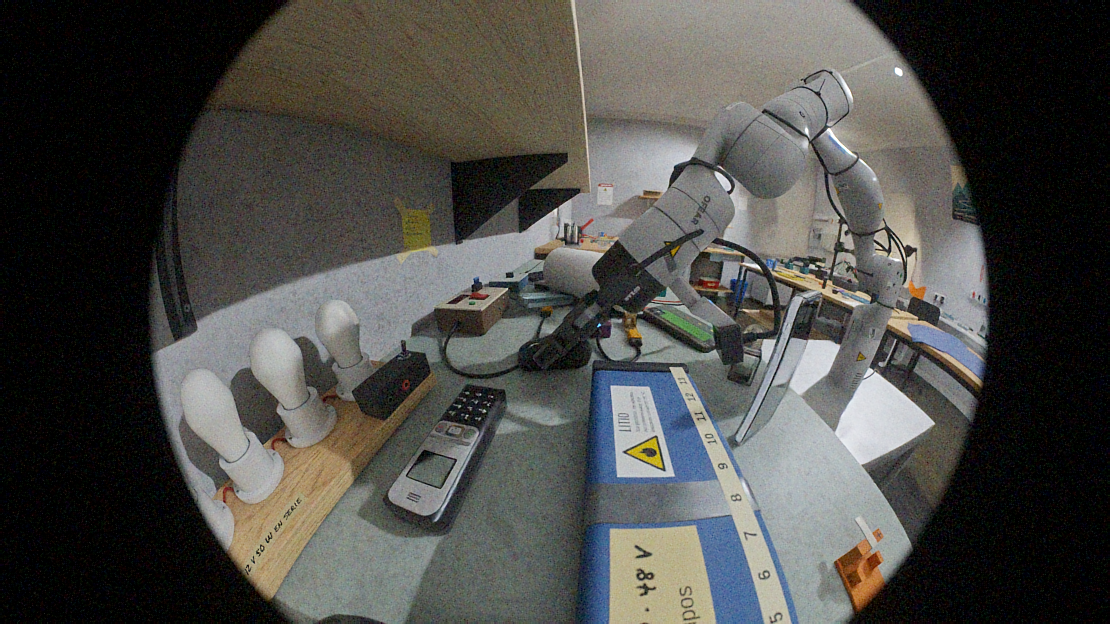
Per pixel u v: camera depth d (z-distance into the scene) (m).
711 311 0.219
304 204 0.165
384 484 0.133
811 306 0.137
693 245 0.198
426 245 0.400
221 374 0.083
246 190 0.096
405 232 0.340
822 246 2.527
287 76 0.063
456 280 0.520
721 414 0.214
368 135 0.226
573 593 0.083
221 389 0.060
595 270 0.242
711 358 0.318
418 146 0.313
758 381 0.259
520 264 1.022
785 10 0.474
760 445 0.169
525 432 0.202
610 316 0.257
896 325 0.489
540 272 0.827
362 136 0.217
